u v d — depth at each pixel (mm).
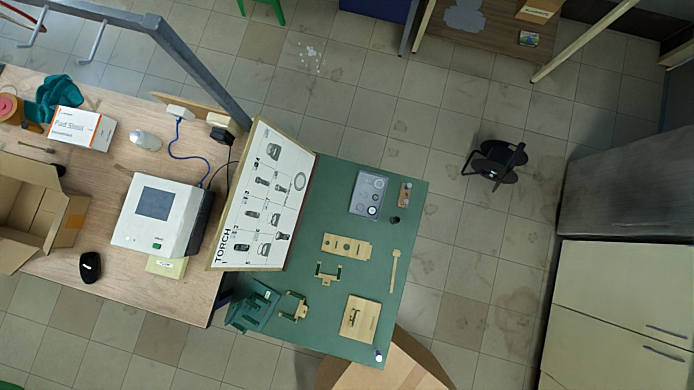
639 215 1272
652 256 1176
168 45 471
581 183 1664
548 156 1871
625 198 1362
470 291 1761
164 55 1992
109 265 937
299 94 1944
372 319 971
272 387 1697
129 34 2017
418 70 1960
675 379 989
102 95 1018
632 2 1237
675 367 998
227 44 1999
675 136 1207
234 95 1947
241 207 776
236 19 2025
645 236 1230
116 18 441
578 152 1873
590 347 1338
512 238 1802
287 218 960
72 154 989
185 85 1961
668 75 1940
